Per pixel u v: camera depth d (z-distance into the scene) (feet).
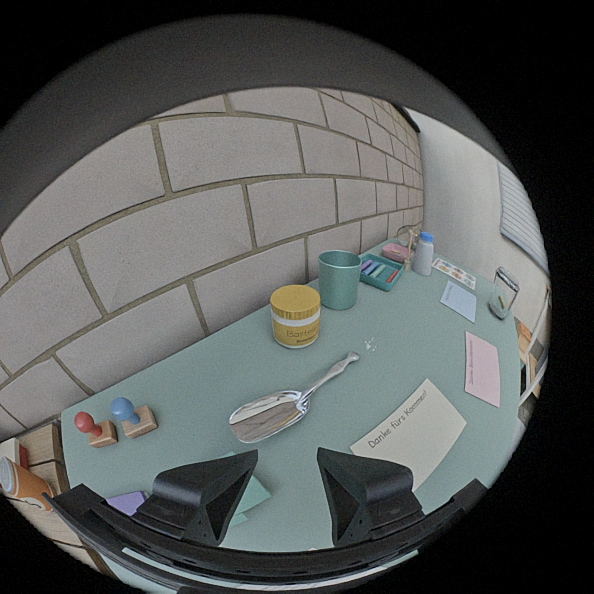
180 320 1.042
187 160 0.693
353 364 0.794
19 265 0.440
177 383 0.872
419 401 0.536
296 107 0.751
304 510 0.358
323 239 1.384
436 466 0.279
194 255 0.933
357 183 1.343
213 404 0.763
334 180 1.203
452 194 2.092
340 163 1.148
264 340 1.019
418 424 0.463
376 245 1.955
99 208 0.592
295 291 0.919
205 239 0.927
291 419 0.624
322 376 0.785
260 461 0.542
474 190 1.425
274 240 1.150
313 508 0.357
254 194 0.947
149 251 0.805
